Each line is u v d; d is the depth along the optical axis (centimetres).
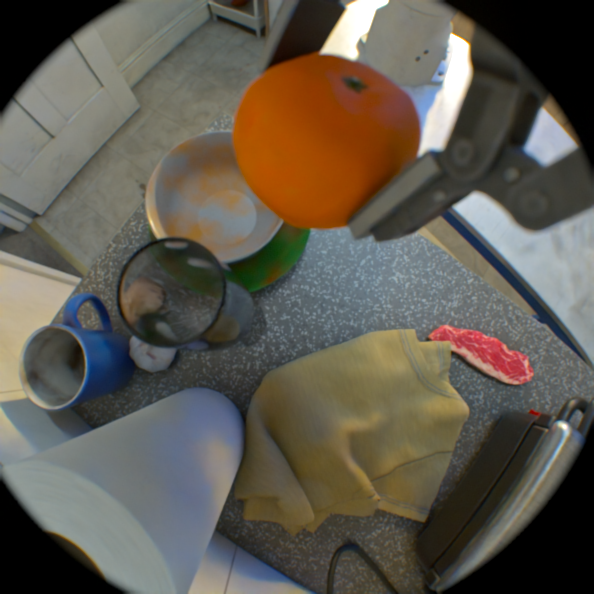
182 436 18.6
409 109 9.0
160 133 141.0
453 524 26.3
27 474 10.4
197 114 142.4
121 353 30.5
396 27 41.3
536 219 5.4
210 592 21.7
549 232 45.2
